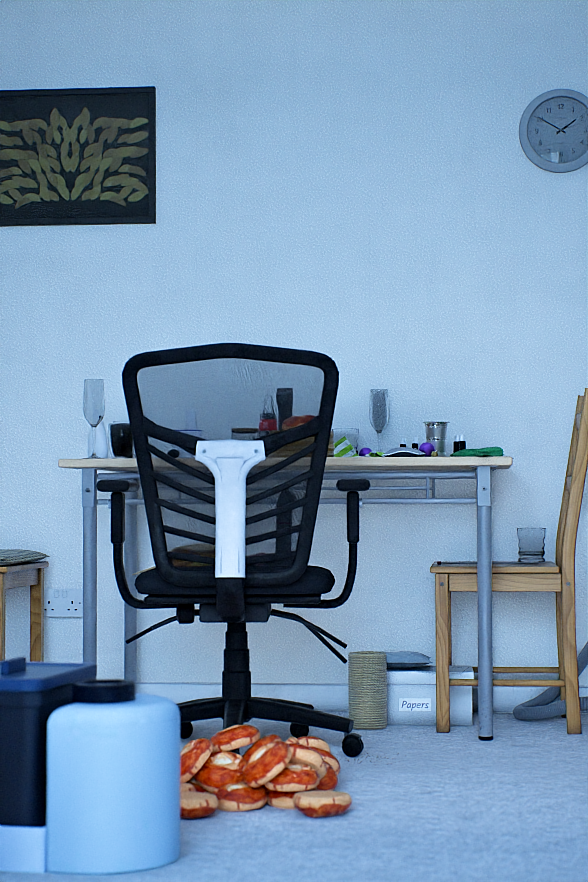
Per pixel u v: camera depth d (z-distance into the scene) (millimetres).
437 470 5395
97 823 3060
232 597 4235
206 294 5486
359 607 5406
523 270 5387
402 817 3591
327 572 4424
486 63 5418
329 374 4280
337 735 4823
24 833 3085
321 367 4273
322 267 5451
